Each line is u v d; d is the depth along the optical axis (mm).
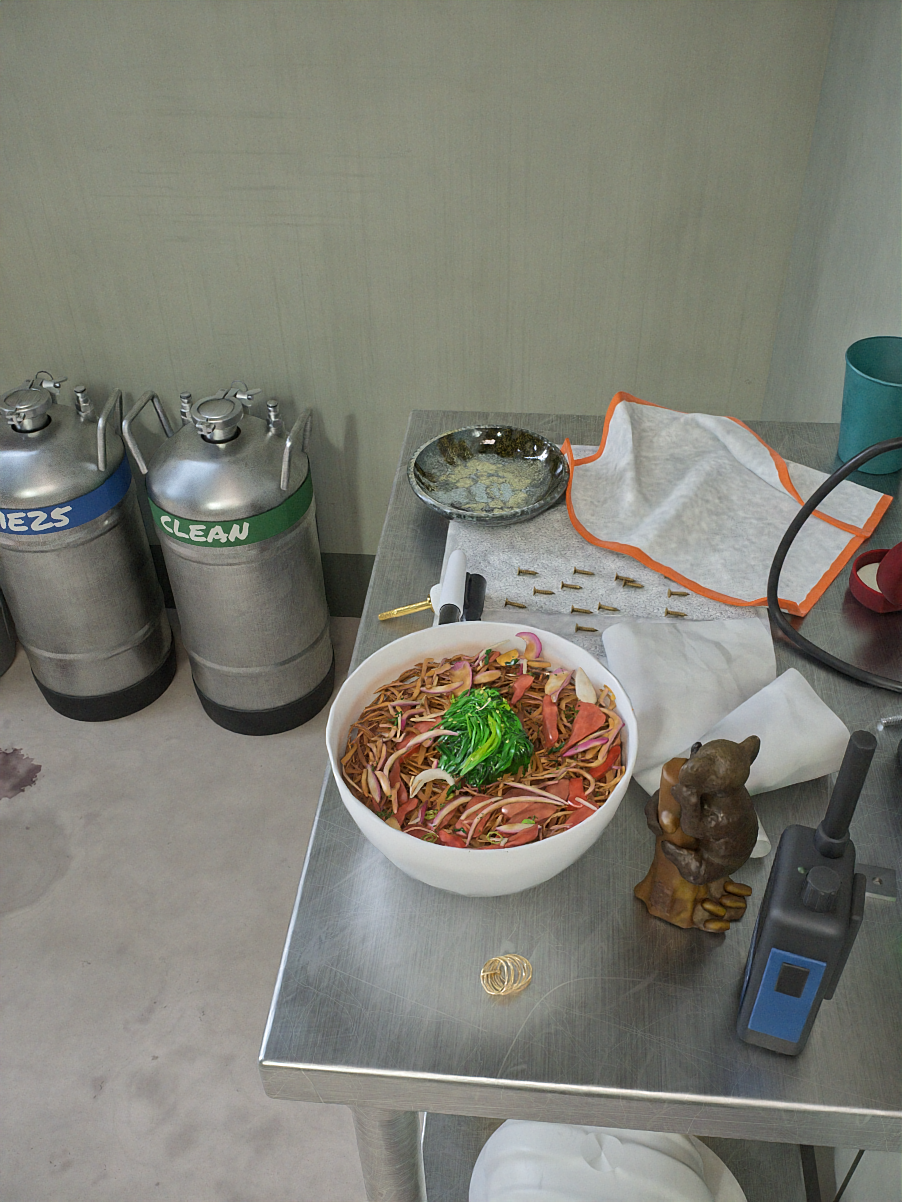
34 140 1619
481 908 619
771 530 862
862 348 912
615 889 627
